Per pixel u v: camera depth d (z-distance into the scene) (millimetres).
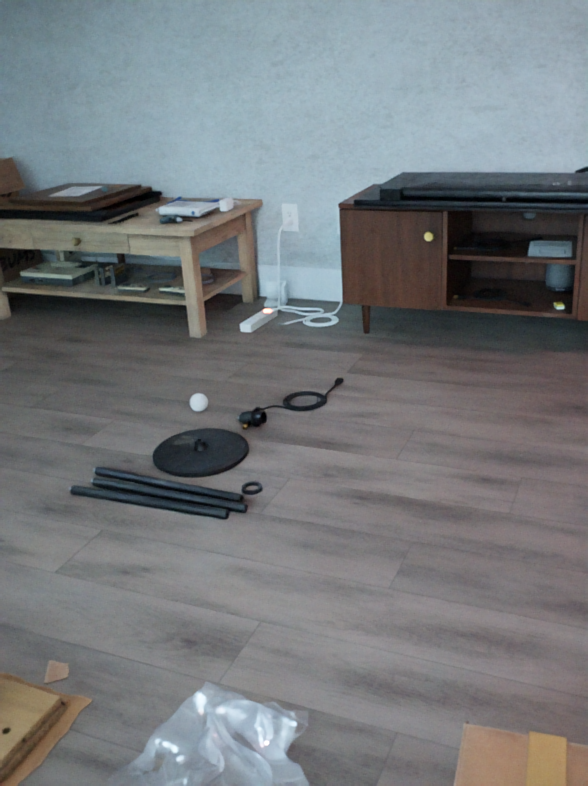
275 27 3205
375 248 2932
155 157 3630
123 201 3613
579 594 1649
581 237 2645
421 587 1699
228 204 3271
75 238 3233
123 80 3548
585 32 2799
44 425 2540
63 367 2994
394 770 1283
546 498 1986
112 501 2092
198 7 3295
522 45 2890
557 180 2617
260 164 3447
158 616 1661
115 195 3400
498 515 1930
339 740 1344
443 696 1419
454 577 1723
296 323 3299
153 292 3327
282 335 3177
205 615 1656
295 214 3466
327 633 1585
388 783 1262
